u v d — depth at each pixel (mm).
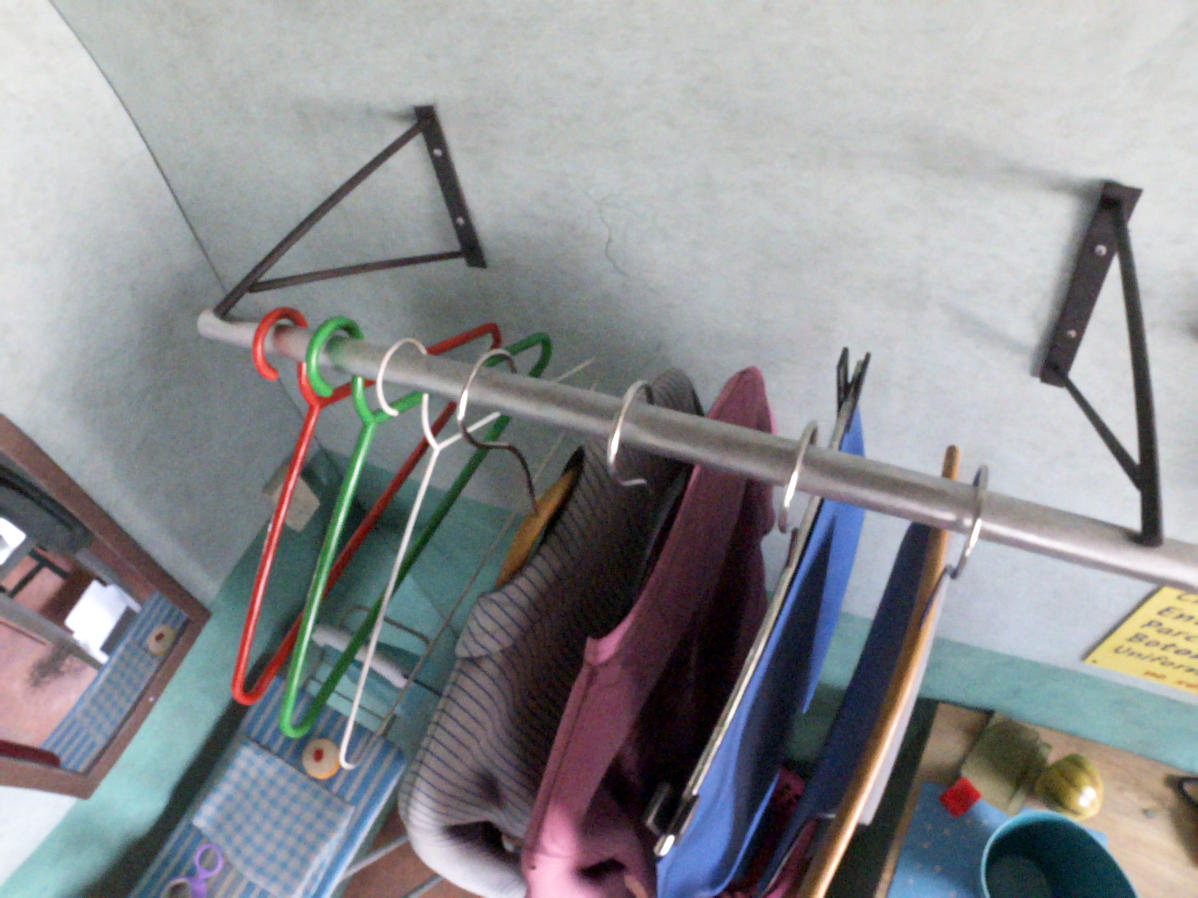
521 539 458
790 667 580
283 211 806
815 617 588
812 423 311
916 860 870
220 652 1167
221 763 1100
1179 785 850
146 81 711
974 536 264
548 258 680
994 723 971
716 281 611
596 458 501
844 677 1107
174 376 975
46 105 690
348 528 1454
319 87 619
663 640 439
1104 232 392
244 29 590
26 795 843
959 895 823
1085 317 446
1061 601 709
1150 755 877
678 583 453
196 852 975
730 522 534
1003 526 267
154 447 966
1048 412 535
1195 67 315
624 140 536
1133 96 333
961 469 642
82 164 742
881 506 292
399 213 722
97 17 660
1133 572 243
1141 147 350
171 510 1020
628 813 607
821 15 386
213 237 924
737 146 497
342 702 1538
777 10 396
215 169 797
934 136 415
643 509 619
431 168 651
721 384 712
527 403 357
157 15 620
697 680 721
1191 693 722
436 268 767
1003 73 357
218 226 896
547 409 353
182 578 1061
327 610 1439
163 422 973
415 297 826
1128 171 362
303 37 573
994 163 406
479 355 859
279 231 842
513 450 419
